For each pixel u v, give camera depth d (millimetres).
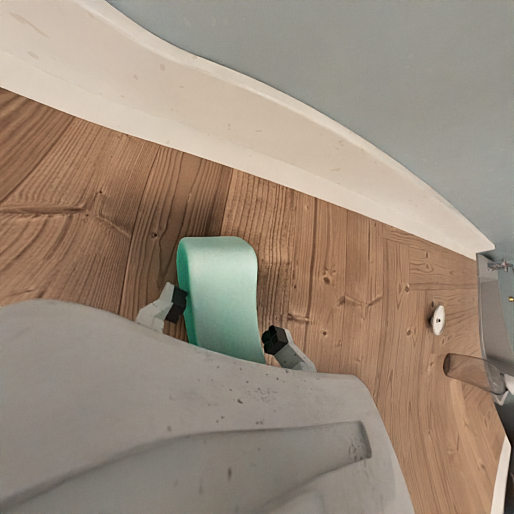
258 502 58
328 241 311
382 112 228
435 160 296
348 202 358
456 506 343
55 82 165
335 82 197
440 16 124
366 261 346
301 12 131
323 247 304
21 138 145
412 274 419
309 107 224
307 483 66
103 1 127
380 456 91
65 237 143
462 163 289
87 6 121
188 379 70
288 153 282
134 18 137
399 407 321
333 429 90
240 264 137
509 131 210
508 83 161
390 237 398
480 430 482
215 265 128
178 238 204
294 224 286
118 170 178
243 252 142
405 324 374
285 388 98
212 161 243
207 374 78
